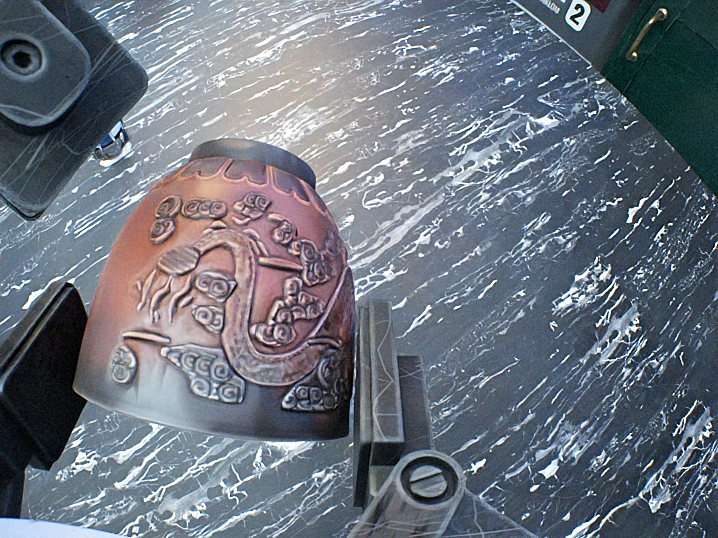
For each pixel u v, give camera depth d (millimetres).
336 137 540
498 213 510
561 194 528
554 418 421
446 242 492
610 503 383
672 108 709
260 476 387
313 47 605
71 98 53
